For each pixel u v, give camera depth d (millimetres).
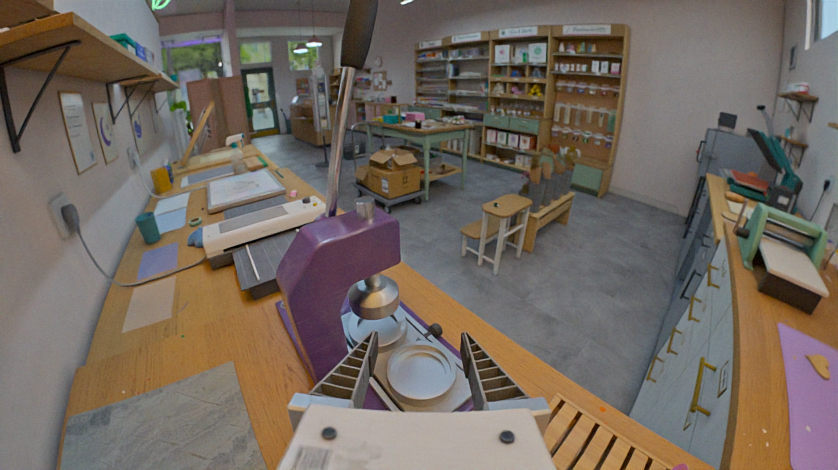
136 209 874
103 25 634
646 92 2572
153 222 691
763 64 1405
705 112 2080
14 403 121
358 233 286
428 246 2278
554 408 260
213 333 396
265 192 998
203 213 896
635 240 2176
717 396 280
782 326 263
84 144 508
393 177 2719
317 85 4085
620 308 1467
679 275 1477
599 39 2805
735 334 310
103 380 266
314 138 5947
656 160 2690
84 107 522
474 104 4763
